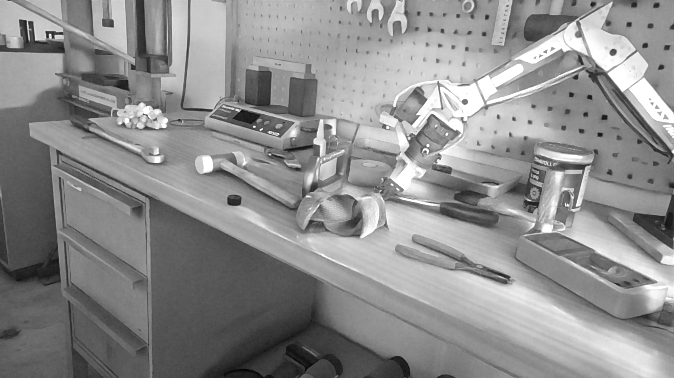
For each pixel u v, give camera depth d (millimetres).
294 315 1677
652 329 638
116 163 1120
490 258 799
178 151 1251
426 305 649
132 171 1081
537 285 724
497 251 828
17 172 2138
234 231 886
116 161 1124
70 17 2047
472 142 1291
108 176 1255
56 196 1458
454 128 939
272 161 1240
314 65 1587
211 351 1417
